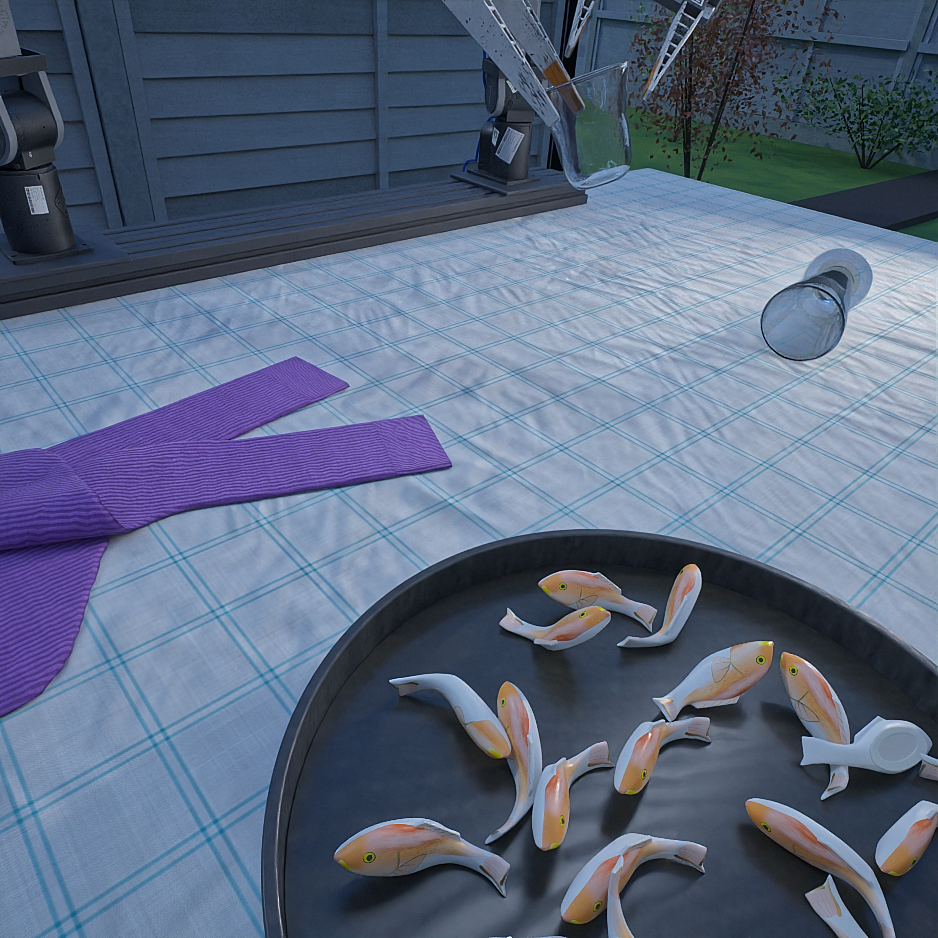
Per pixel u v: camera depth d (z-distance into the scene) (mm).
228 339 722
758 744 357
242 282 852
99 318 746
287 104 2378
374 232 987
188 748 347
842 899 298
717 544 499
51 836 309
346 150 2595
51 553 447
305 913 282
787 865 308
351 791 325
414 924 281
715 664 371
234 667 389
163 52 2088
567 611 425
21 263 734
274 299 815
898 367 759
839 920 286
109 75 1998
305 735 332
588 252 1022
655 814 324
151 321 747
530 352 738
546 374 699
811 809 330
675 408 657
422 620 413
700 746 354
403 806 320
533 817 293
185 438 562
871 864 311
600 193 1314
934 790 342
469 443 588
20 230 733
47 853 303
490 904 288
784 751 355
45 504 452
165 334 724
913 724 354
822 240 1142
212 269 850
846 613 405
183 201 2326
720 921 288
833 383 718
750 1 3730
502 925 282
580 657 397
